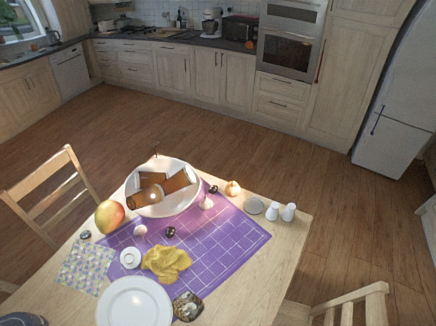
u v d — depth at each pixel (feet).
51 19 9.210
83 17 10.094
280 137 8.518
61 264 2.487
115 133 8.689
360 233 5.431
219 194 3.438
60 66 9.516
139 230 2.771
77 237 2.810
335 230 5.573
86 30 10.578
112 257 2.634
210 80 8.714
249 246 2.812
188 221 3.089
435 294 4.175
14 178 6.789
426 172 7.095
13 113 8.267
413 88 4.900
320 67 6.328
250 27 7.155
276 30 6.057
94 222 3.015
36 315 1.925
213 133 8.654
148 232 2.943
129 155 7.744
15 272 4.471
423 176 6.940
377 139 6.304
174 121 9.245
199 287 2.416
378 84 6.023
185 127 8.936
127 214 3.150
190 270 2.573
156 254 2.559
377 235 5.326
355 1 4.719
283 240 2.867
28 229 5.356
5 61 8.203
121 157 7.668
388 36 4.775
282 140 8.387
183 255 2.664
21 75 8.050
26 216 2.969
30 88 8.590
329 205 6.196
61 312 2.065
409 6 4.290
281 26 6.074
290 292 4.451
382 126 5.979
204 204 3.150
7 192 2.680
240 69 7.808
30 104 8.866
